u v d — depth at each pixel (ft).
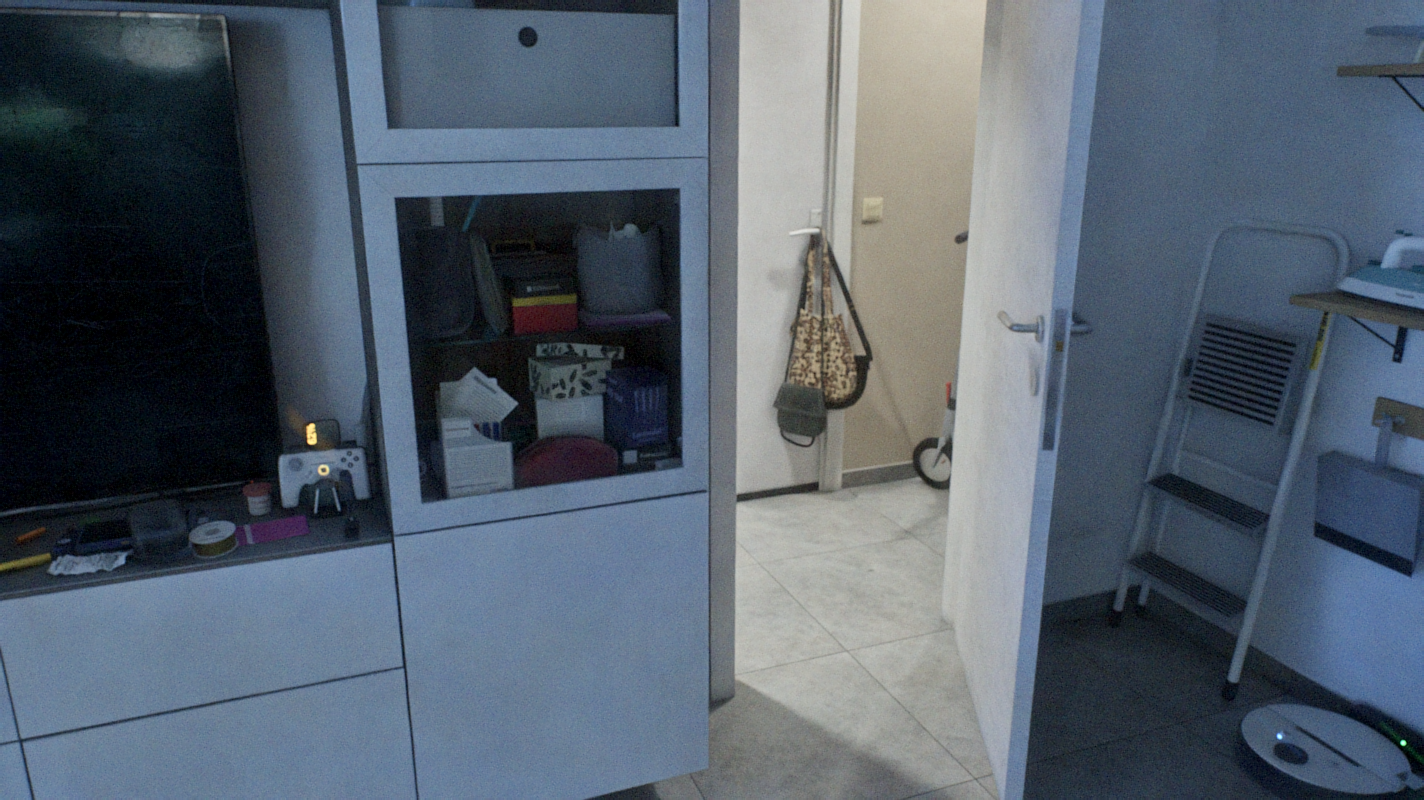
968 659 8.853
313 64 6.329
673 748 7.021
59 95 5.495
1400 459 7.701
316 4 5.985
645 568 6.560
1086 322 6.545
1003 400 7.633
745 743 8.117
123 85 5.587
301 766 6.069
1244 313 8.842
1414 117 7.347
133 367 5.974
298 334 6.718
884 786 7.612
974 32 12.340
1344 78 7.798
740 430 12.696
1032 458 6.667
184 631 5.611
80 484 6.039
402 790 6.354
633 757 6.919
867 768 7.816
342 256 6.688
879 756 7.958
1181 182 9.085
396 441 5.755
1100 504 9.780
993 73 8.445
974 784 7.636
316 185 6.518
